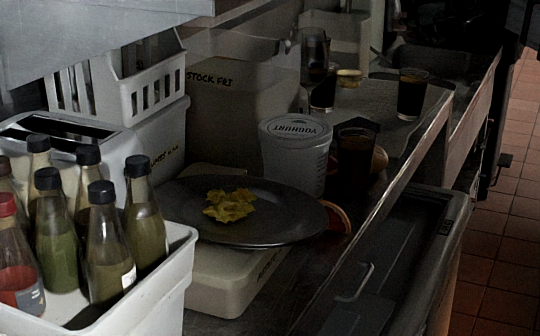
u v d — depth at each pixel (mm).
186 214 1047
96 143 1025
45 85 1193
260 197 1095
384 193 1304
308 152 1190
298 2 2218
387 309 1305
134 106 1193
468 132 2389
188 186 1107
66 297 820
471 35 2920
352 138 1301
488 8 1259
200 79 1302
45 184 770
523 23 1179
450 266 1621
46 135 876
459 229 1578
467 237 2947
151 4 968
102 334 715
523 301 2522
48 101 1206
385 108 1701
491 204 3214
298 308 984
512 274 2686
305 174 1209
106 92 1140
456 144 2167
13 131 1083
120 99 1134
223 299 937
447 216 1603
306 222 1009
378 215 1283
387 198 1326
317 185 1235
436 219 1662
